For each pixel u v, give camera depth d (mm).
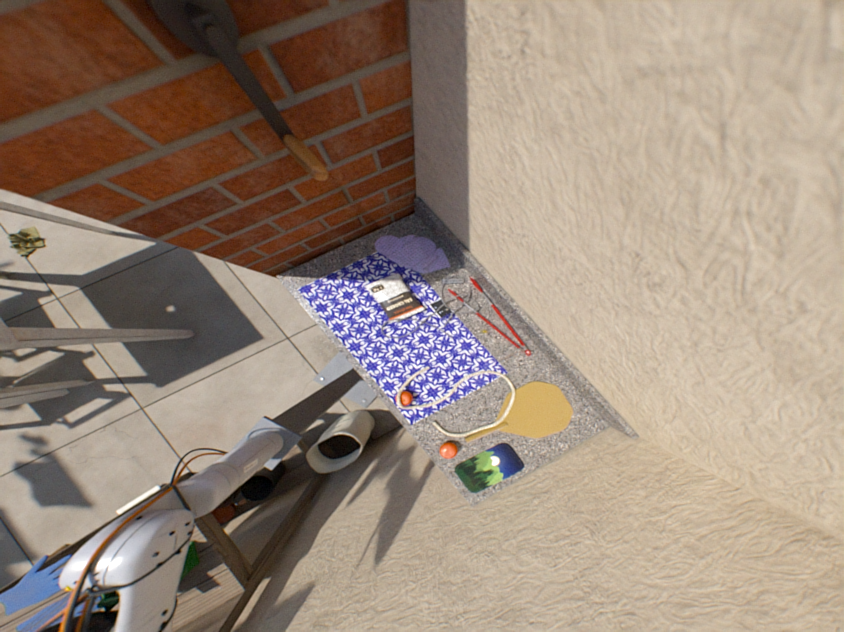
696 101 156
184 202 366
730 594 320
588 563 421
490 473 656
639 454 568
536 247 400
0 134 220
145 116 255
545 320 574
